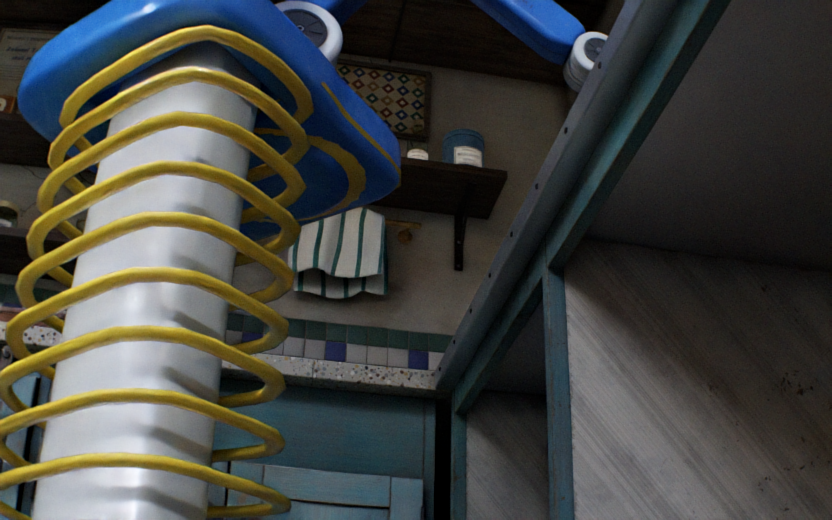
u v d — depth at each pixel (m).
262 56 0.894
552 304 1.111
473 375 1.462
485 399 1.592
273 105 0.883
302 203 1.117
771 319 1.165
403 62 2.708
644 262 1.165
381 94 2.627
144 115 0.902
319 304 2.287
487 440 1.557
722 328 1.142
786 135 0.969
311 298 2.291
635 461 1.033
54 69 0.929
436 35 2.606
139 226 0.762
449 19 2.548
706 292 1.163
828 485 1.066
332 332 2.253
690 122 0.958
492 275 1.277
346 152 1.053
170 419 0.741
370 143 1.062
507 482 1.528
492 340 1.366
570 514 0.990
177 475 0.730
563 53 1.322
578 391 1.061
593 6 2.471
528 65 2.707
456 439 1.549
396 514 1.512
